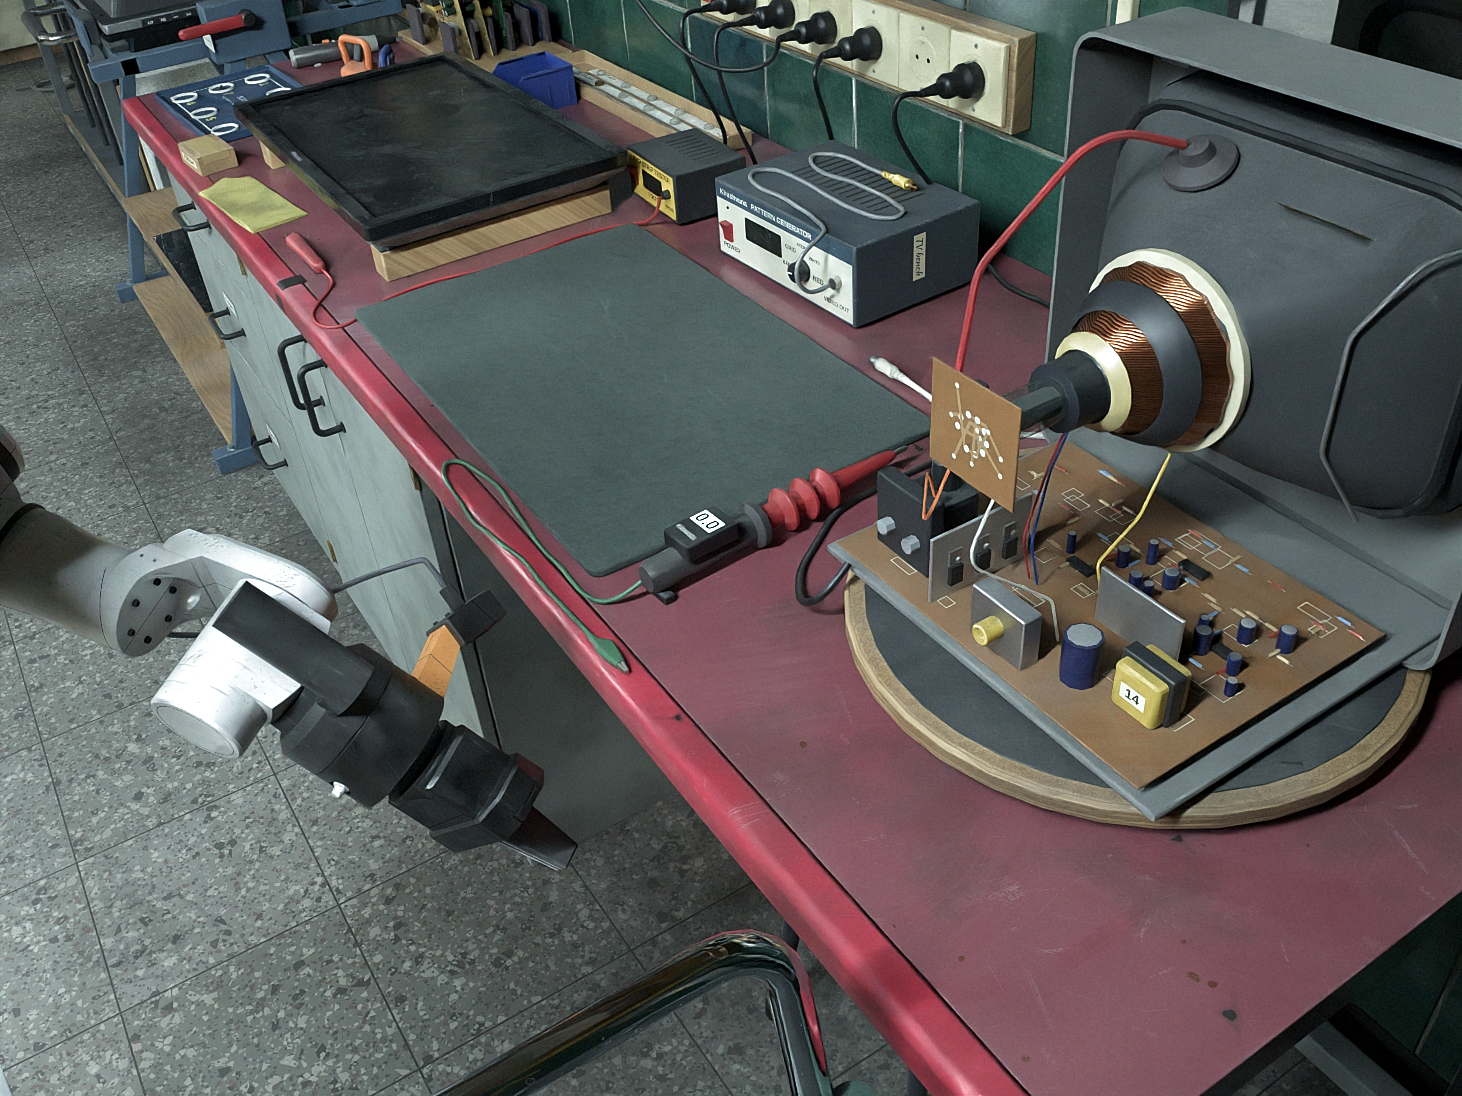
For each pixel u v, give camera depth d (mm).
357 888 1825
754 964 623
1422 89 763
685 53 1572
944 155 1503
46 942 1783
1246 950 745
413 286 1499
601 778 1822
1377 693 849
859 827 836
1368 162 762
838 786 864
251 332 2081
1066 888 788
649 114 1901
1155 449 1065
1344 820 813
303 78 2175
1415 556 917
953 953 757
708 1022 1624
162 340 3203
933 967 750
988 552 912
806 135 1727
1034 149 1377
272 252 1613
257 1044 1638
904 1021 727
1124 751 790
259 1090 1587
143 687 2190
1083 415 774
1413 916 755
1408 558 922
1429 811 814
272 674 813
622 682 958
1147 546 947
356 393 1360
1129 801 779
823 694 934
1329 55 820
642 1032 1619
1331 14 939
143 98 2152
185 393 2983
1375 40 918
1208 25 882
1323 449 789
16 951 1774
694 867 1817
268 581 834
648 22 1973
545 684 1674
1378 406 773
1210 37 861
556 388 1282
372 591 1999
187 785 2003
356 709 826
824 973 1669
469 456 1213
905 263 1341
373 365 1365
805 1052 662
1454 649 846
